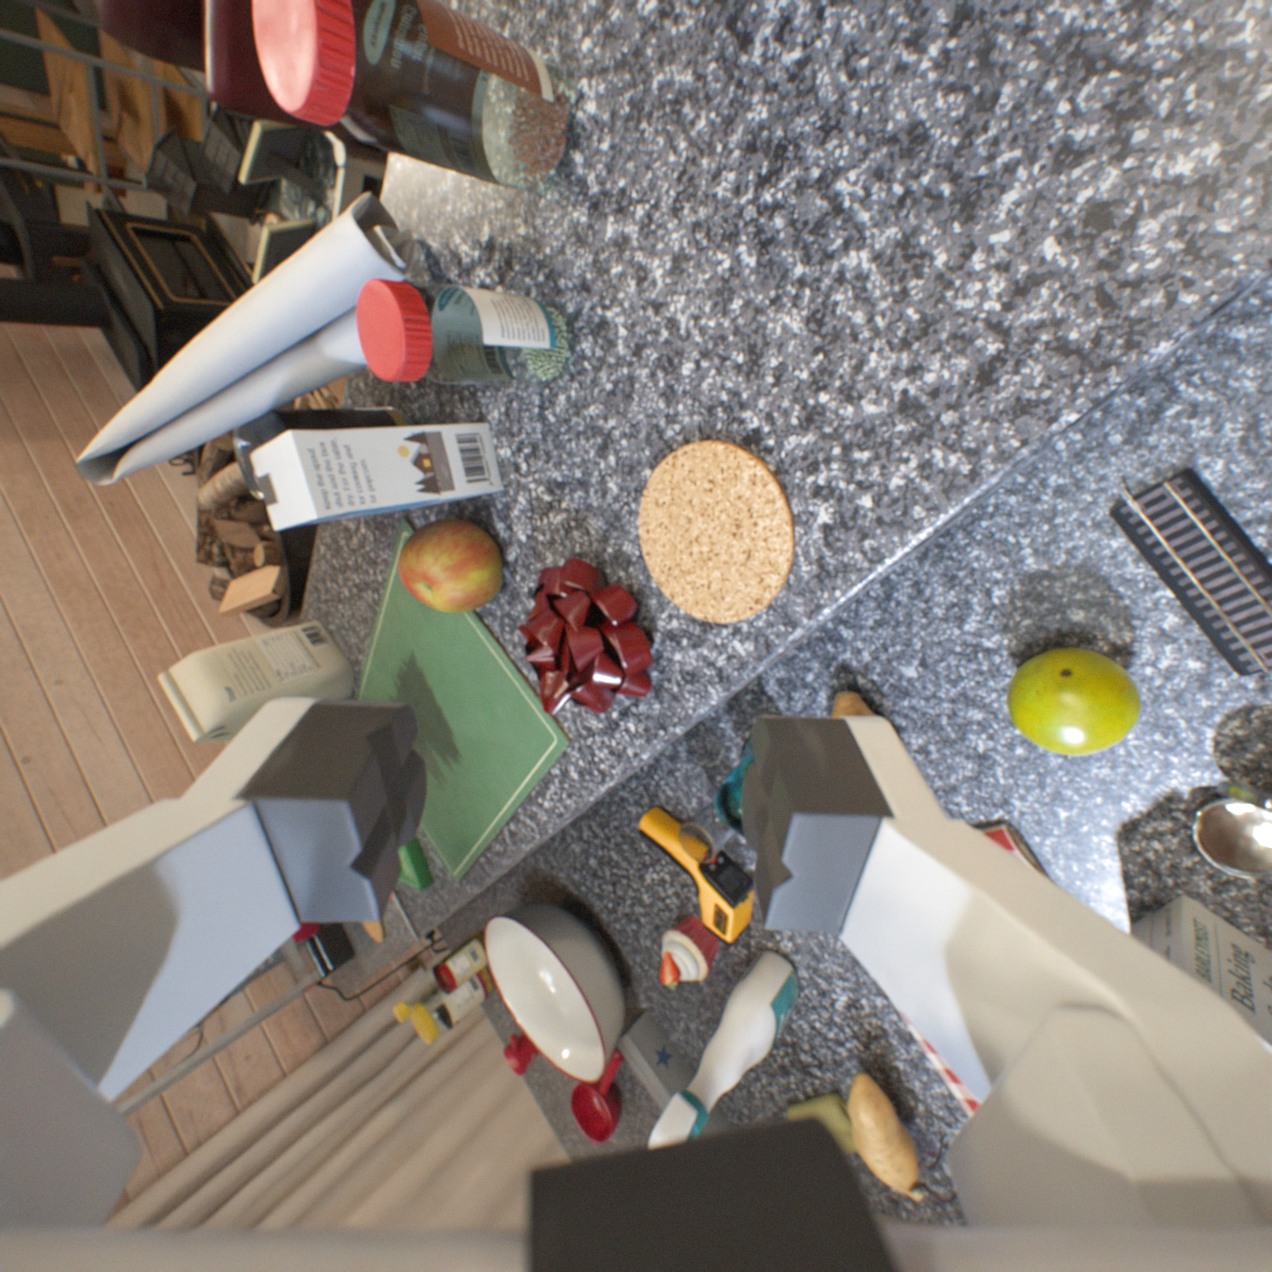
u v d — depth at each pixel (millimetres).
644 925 830
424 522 518
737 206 266
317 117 240
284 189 1615
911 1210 655
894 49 214
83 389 2532
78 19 2626
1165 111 177
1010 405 222
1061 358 209
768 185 255
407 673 619
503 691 506
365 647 683
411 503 381
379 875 60
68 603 2058
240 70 1063
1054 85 190
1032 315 210
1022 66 194
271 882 56
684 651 365
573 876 916
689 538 330
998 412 225
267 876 55
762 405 286
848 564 281
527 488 416
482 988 1231
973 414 231
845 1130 664
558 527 407
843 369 257
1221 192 174
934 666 464
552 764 492
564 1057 919
